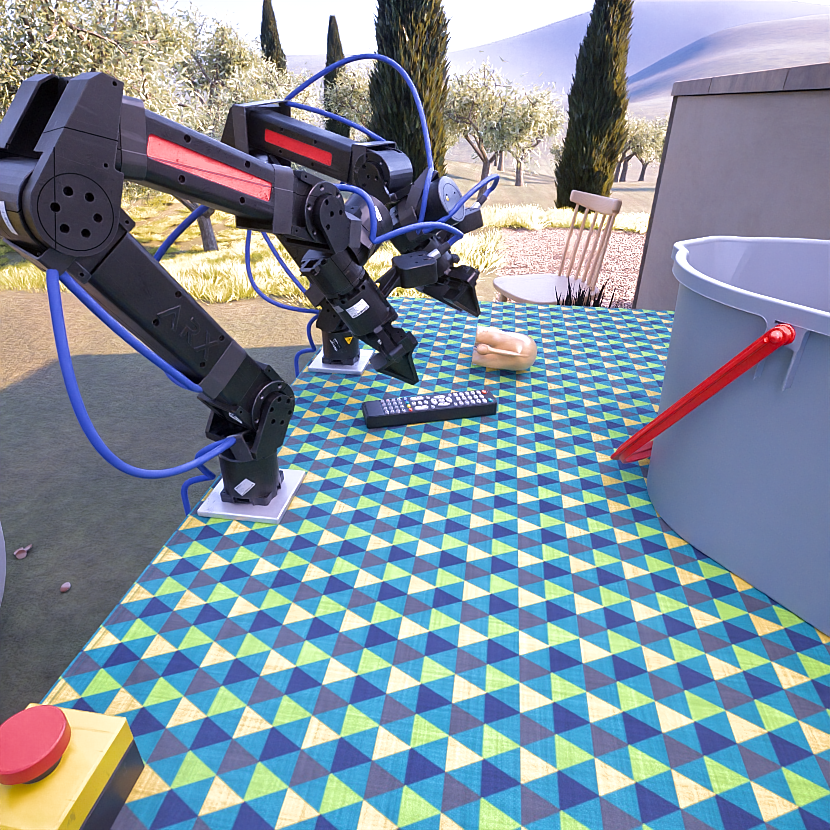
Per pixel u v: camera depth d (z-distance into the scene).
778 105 1.752
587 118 12.789
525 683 0.438
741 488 0.506
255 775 0.377
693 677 0.443
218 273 4.397
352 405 0.838
